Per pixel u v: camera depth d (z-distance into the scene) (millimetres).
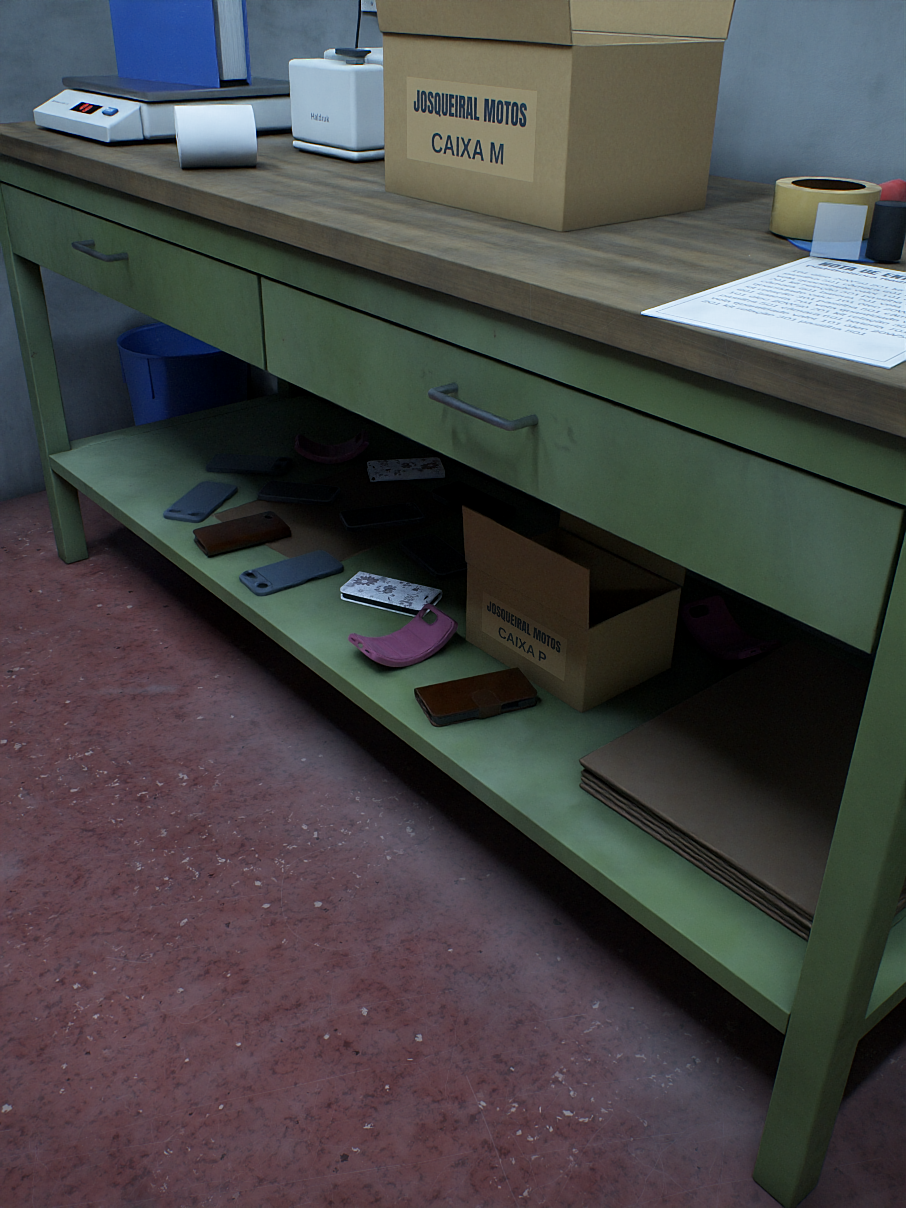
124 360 2526
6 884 1527
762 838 1195
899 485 782
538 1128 1213
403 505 2012
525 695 1468
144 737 1825
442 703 1449
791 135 1456
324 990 1374
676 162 1260
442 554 1844
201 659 2035
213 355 2481
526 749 1397
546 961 1419
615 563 1585
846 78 1376
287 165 1586
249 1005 1353
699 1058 1294
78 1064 1277
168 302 1597
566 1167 1173
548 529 1956
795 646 1541
